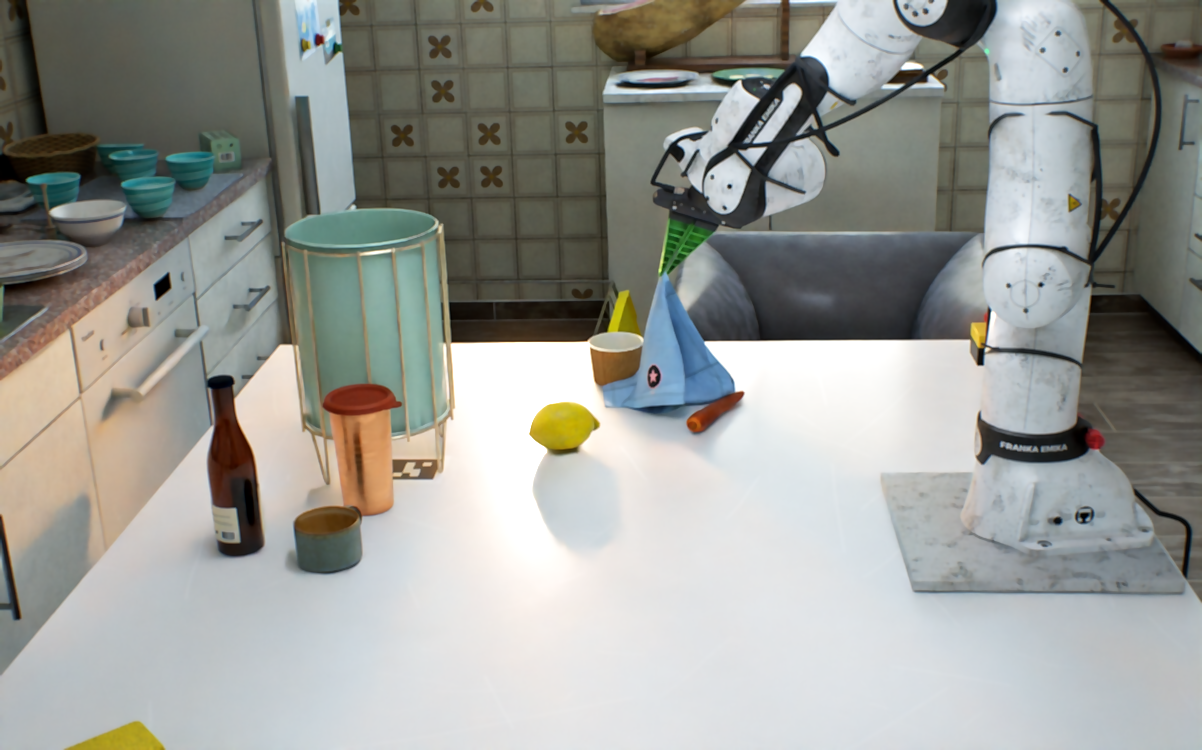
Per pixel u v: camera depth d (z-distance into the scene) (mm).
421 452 2067
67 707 1463
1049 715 1398
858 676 1474
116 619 1632
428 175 4955
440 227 1959
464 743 1383
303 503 1914
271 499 1929
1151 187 4696
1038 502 1678
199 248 2986
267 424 2189
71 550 2355
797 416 2154
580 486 1939
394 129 4907
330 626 1603
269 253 3487
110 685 1500
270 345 3489
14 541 2156
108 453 2513
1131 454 3832
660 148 4311
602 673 1494
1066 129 1547
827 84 1723
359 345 1887
